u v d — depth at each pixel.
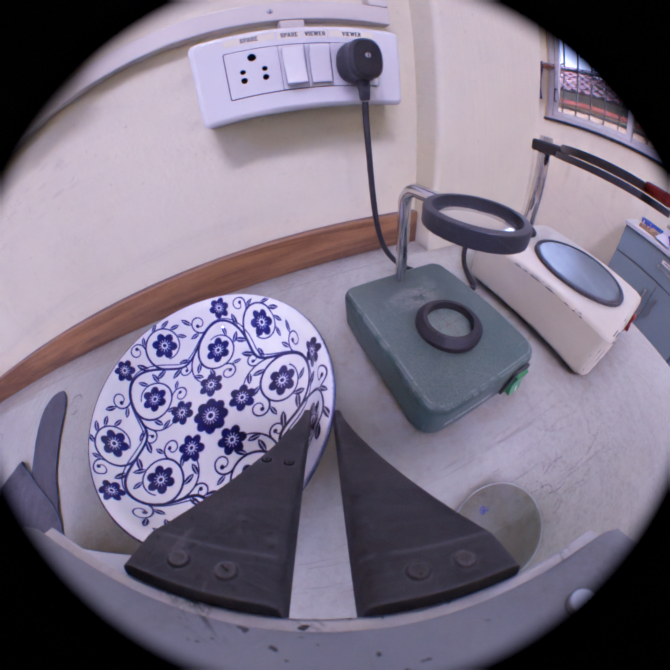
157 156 0.172
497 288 0.234
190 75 0.127
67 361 0.251
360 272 0.305
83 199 0.156
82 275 0.208
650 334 0.561
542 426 0.145
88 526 0.105
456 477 0.136
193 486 0.134
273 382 0.190
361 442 0.096
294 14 0.101
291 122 0.201
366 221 0.304
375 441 0.163
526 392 0.168
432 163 0.249
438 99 0.184
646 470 0.078
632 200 0.608
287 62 0.126
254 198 0.249
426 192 0.133
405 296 0.198
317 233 0.294
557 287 0.164
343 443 0.095
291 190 0.257
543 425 0.145
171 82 0.124
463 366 0.146
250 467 0.071
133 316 0.267
